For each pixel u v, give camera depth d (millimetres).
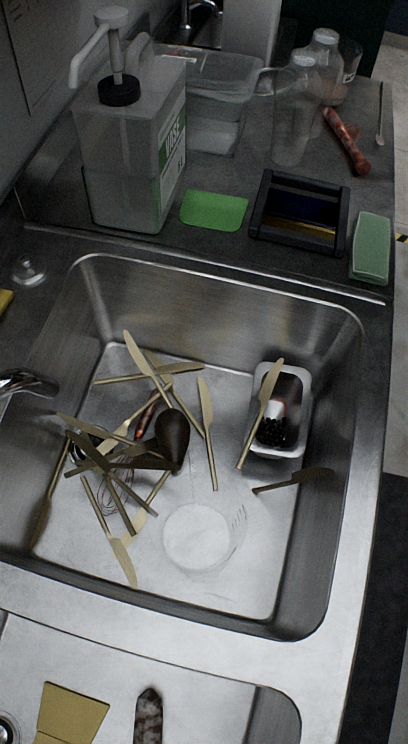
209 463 887
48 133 808
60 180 859
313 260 780
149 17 1081
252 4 919
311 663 503
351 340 777
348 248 796
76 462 877
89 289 850
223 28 992
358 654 1257
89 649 733
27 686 697
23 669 710
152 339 966
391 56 2893
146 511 850
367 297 748
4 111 665
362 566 556
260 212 798
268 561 813
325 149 926
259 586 792
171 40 1232
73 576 687
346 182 879
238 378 980
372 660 1248
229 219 814
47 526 829
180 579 795
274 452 805
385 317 731
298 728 474
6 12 575
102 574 794
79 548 814
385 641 1274
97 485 869
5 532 707
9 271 749
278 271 765
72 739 653
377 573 1371
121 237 798
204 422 920
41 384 410
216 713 690
